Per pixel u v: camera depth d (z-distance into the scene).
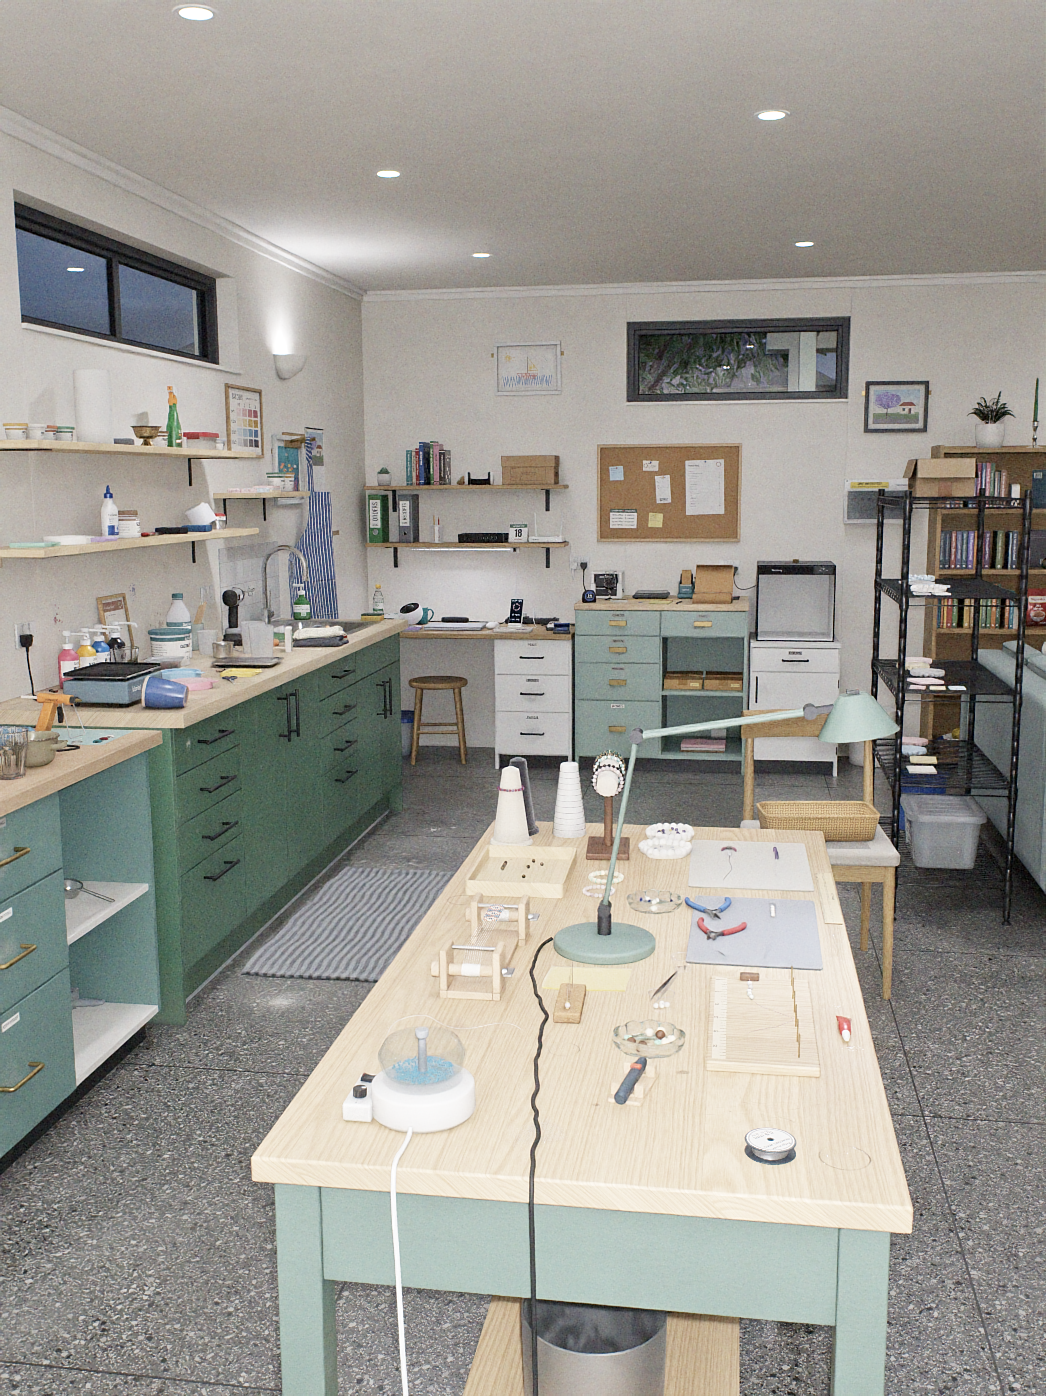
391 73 3.530
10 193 3.935
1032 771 4.722
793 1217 1.472
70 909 3.452
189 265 5.366
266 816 4.499
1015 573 6.924
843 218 5.534
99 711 3.755
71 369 4.314
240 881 4.272
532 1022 1.952
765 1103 1.693
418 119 3.979
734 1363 2.027
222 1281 2.618
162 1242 2.754
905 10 3.082
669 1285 1.539
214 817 4.048
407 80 3.593
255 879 4.407
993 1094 3.390
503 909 2.469
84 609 4.430
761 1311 1.525
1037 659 5.375
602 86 3.659
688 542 7.497
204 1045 3.718
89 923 3.341
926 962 4.318
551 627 7.243
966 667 5.211
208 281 5.636
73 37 3.229
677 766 7.163
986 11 3.093
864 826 4.040
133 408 4.760
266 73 3.523
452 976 2.082
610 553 7.576
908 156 4.478
